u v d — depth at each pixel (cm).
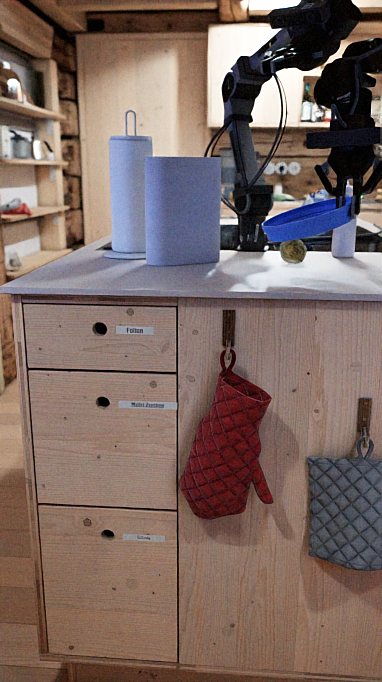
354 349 105.8
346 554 110.1
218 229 134.6
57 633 127.7
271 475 113.6
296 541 116.9
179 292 104.1
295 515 115.5
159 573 121.5
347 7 119.2
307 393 108.7
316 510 113.5
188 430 112.6
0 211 307.2
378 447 110.3
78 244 469.2
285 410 109.9
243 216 153.8
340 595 119.4
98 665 134.7
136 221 139.6
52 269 125.4
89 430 114.3
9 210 328.7
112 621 125.7
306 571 118.5
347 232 141.6
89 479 117.1
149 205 127.7
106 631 126.5
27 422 115.0
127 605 124.3
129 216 139.1
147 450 114.4
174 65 426.1
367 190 107.2
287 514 115.5
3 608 160.1
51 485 118.2
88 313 108.1
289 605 121.0
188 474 110.0
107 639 127.0
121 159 135.6
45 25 367.1
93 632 126.8
